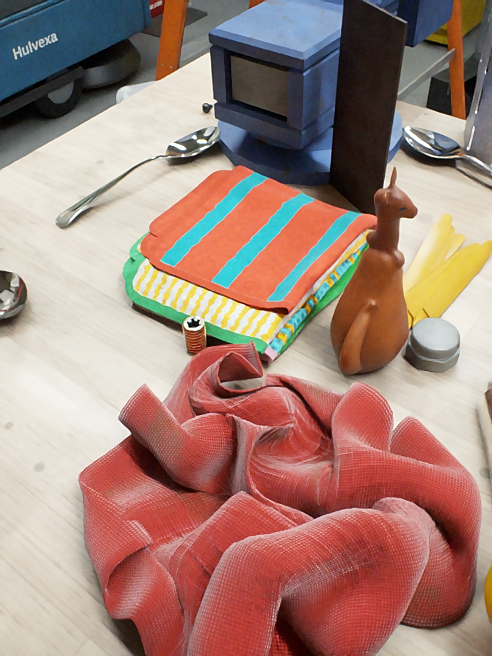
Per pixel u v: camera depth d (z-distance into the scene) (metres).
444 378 0.451
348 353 0.420
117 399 0.448
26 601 0.353
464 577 0.344
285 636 0.330
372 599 0.307
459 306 0.499
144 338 0.487
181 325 0.495
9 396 0.453
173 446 0.373
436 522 0.359
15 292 0.520
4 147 2.441
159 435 0.381
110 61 2.659
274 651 0.324
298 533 0.312
